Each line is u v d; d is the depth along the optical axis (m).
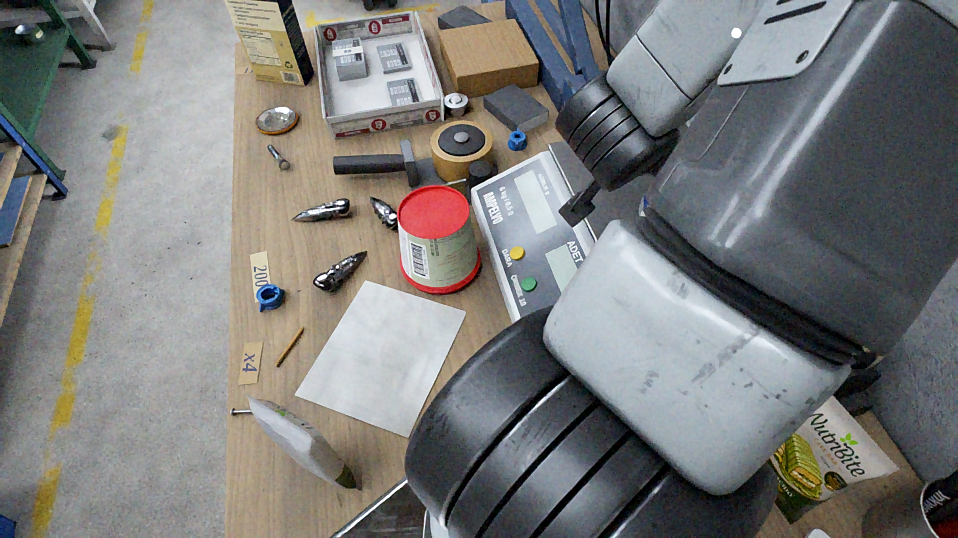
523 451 0.196
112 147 2.274
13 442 1.536
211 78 2.546
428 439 0.215
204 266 1.889
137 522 1.402
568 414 0.198
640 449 0.190
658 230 0.186
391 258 0.803
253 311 0.754
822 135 0.151
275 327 0.738
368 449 0.637
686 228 0.171
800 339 0.162
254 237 0.834
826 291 0.154
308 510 0.599
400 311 0.746
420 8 2.870
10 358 1.695
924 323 0.562
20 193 1.930
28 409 1.593
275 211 0.865
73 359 1.687
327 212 0.835
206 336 1.723
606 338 0.187
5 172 1.828
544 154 0.801
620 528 0.178
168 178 2.155
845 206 0.156
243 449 0.640
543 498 0.189
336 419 0.659
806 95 0.154
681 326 0.170
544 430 0.196
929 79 0.148
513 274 0.721
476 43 1.040
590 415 0.198
